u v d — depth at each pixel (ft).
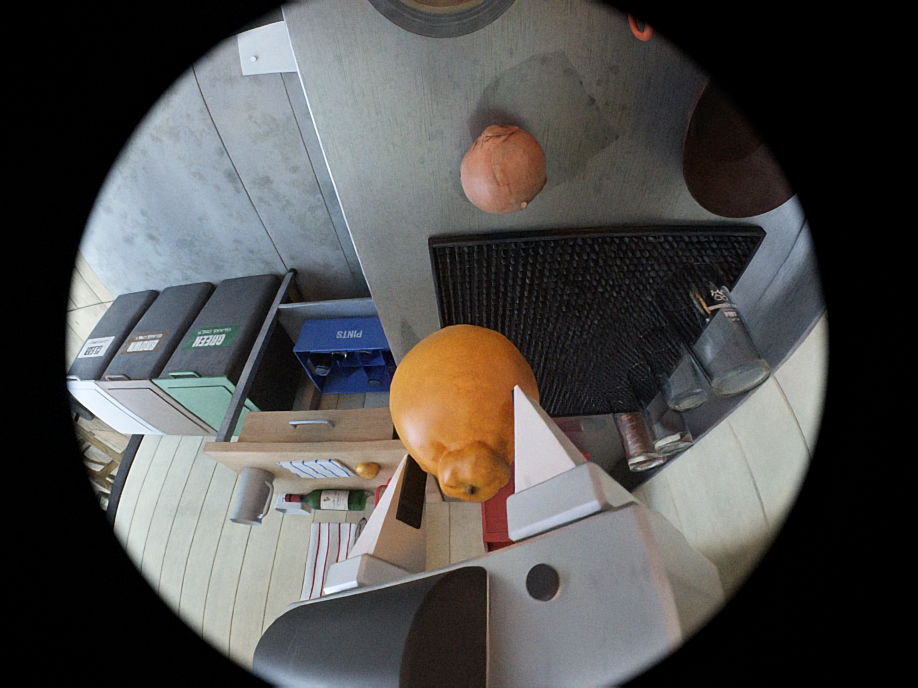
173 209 4.077
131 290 5.182
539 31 0.745
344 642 0.175
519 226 1.215
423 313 1.574
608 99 0.871
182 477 4.949
